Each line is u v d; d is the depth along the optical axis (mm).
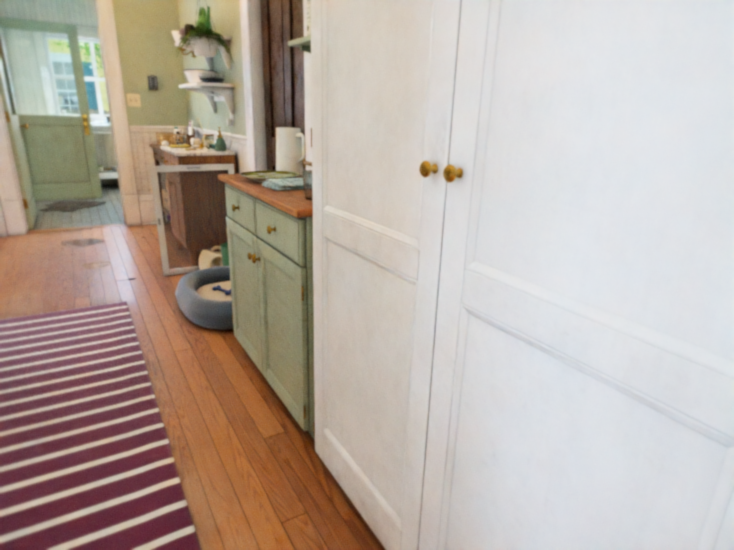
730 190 472
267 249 1731
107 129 7136
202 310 2598
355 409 1280
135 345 2427
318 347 1423
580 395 656
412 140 900
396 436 1110
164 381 2134
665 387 546
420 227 906
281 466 1642
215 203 3557
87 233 4578
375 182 1034
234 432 1808
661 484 575
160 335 2565
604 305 606
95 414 1884
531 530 774
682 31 489
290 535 1376
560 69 613
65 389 2045
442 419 930
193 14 4129
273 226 1641
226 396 2034
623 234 571
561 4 600
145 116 4709
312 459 1678
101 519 1407
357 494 1328
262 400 2012
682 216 513
